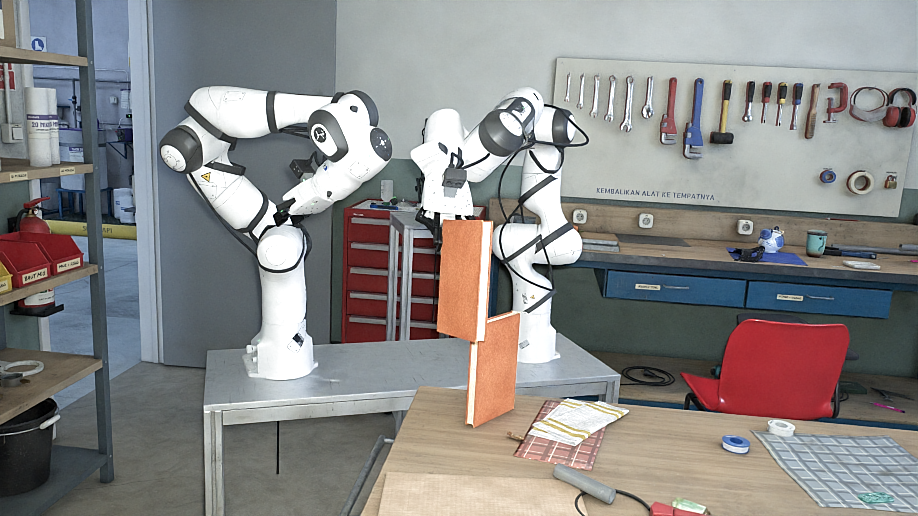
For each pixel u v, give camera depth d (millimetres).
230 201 1713
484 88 3783
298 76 3597
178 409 3404
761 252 3173
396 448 1361
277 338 1790
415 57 3794
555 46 3702
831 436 1513
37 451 2409
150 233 3843
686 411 1609
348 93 1544
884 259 3383
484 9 3708
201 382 3746
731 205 3732
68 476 2529
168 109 3671
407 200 3945
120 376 3770
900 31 3503
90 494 2640
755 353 2431
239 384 1756
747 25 3577
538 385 1886
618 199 3793
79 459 2650
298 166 1599
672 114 3636
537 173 1964
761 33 3577
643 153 3733
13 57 2078
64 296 5209
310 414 1709
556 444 1405
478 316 1276
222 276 3826
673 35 3626
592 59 3674
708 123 3668
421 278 3545
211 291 3846
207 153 1635
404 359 1993
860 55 3544
